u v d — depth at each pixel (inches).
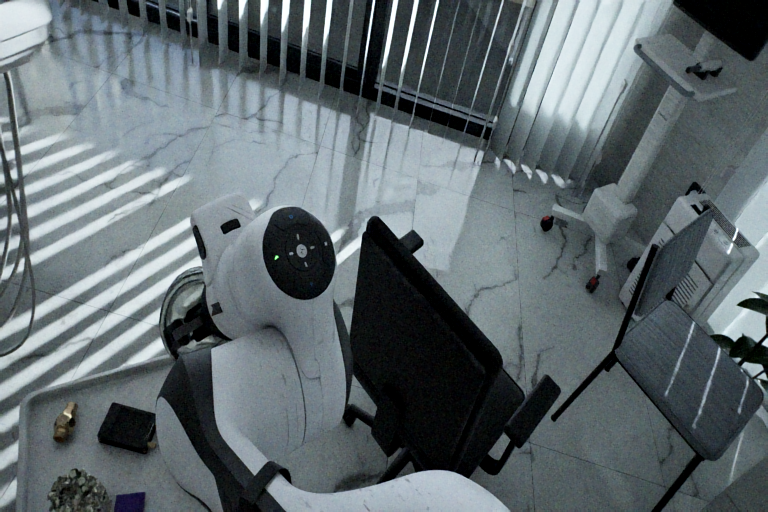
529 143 128.81
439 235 109.98
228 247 21.59
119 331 81.22
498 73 156.41
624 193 109.48
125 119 108.35
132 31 126.14
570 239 118.97
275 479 14.72
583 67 116.03
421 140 128.11
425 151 125.90
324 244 18.58
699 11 91.22
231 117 116.46
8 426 70.35
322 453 77.22
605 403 94.50
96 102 109.27
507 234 115.10
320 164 114.34
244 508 14.21
